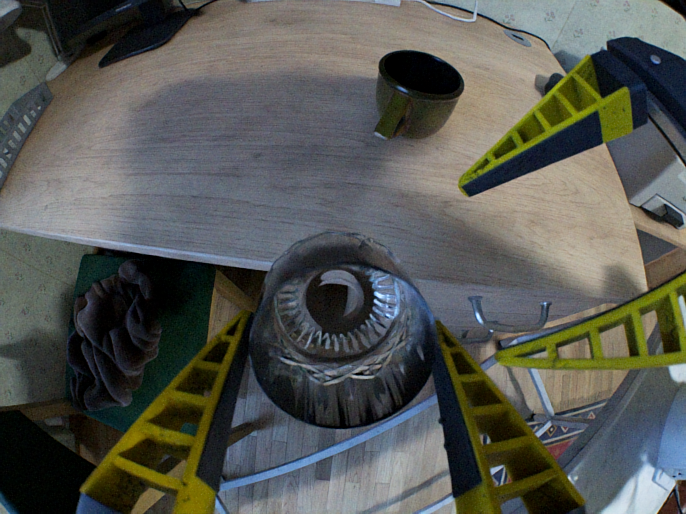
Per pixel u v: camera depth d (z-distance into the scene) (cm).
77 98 35.7
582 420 58.4
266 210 27.3
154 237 25.9
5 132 35.0
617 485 14.4
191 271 54.6
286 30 39.7
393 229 27.1
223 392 8.2
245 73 34.8
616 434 17.1
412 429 85.3
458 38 41.9
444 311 46.5
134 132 31.0
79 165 29.3
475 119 33.2
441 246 26.7
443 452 82.2
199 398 7.8
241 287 99.5
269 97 32.8
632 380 20.9
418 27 42.1
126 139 30.6
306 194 28.0
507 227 27.8
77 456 22.9
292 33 39.3
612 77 6.8
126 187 27.9
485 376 9.4
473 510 5.6
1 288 43.2
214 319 95.2
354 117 31.9
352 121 31.6
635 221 40.0
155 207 27.1
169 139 30.4
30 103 29.8
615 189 31.8
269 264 25.7
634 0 19.7
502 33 46.0
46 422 51.1
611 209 30.2
